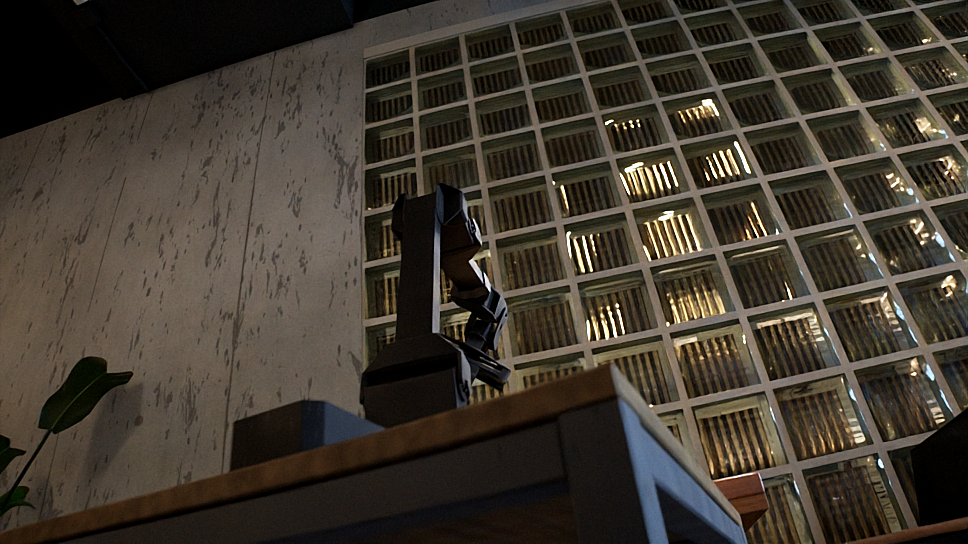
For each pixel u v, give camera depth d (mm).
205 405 1731
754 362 1476
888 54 1906
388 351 611
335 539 296
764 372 1457
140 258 2112
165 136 2467
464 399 569
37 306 2106
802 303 1527
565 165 1927
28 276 2206
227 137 2363
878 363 1404
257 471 316
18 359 1989
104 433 1751
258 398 1707
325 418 384
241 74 2579
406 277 691
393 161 2093
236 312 1887
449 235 819
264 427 390
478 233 851
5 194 2538
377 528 283
